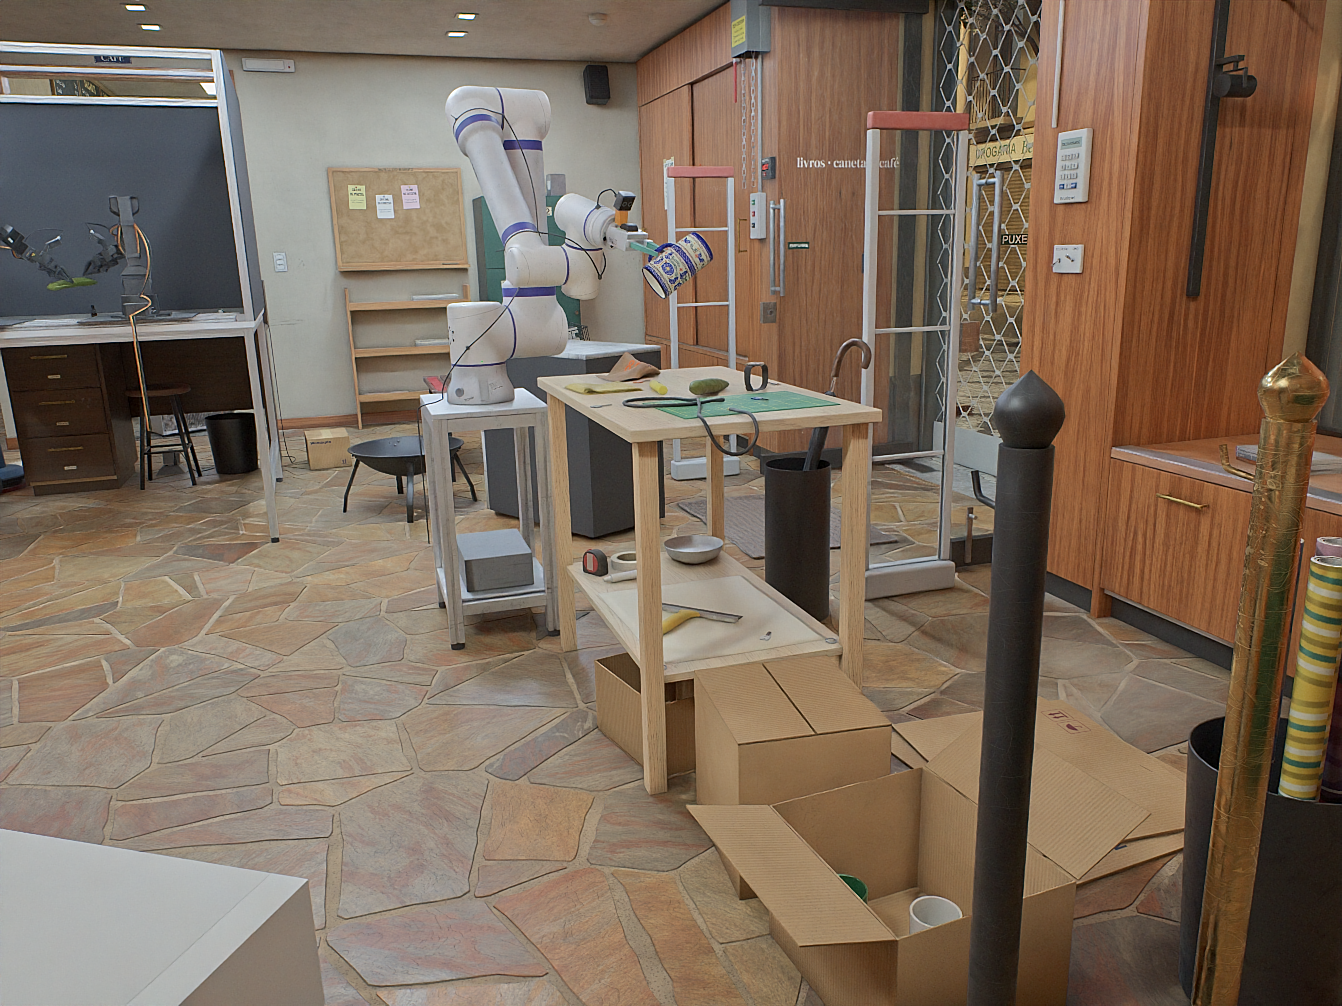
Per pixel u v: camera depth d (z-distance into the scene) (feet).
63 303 15.497
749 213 17.116
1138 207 9.027
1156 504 9.088
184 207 15.769
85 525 14.526
